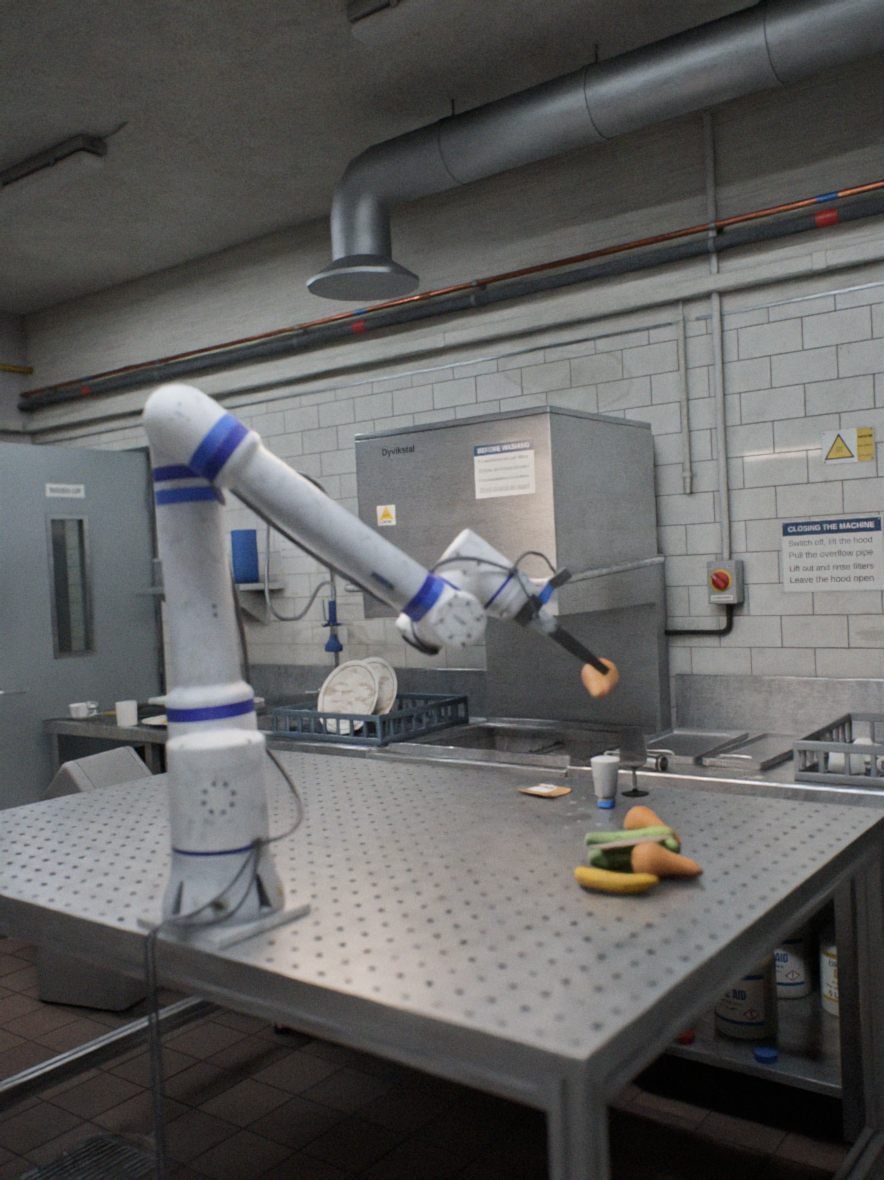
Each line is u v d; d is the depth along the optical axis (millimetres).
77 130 3352
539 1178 2484
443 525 3110
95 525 4791
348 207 3417
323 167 3762
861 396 3076
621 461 3209
